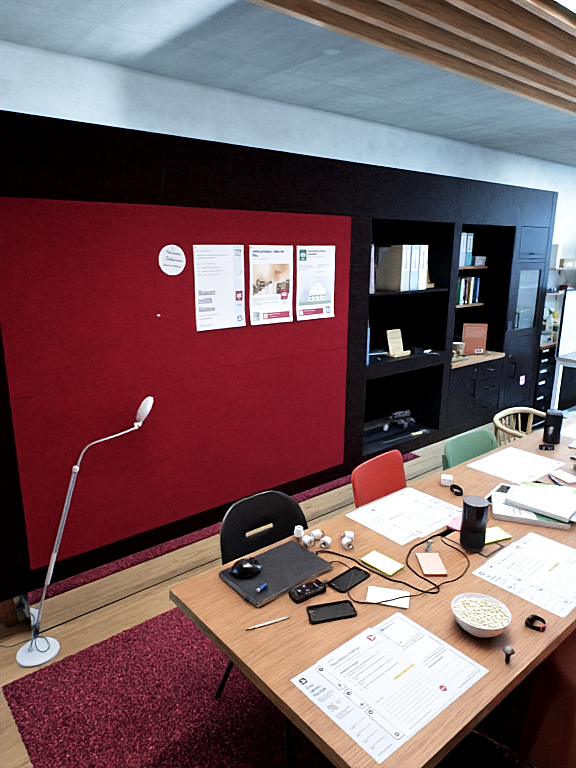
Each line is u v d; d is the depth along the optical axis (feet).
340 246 10.718
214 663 7.936
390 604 5.455
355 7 6.869
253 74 12.375
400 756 3.849
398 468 8.936
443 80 12.750
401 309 14.499
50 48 10.812
